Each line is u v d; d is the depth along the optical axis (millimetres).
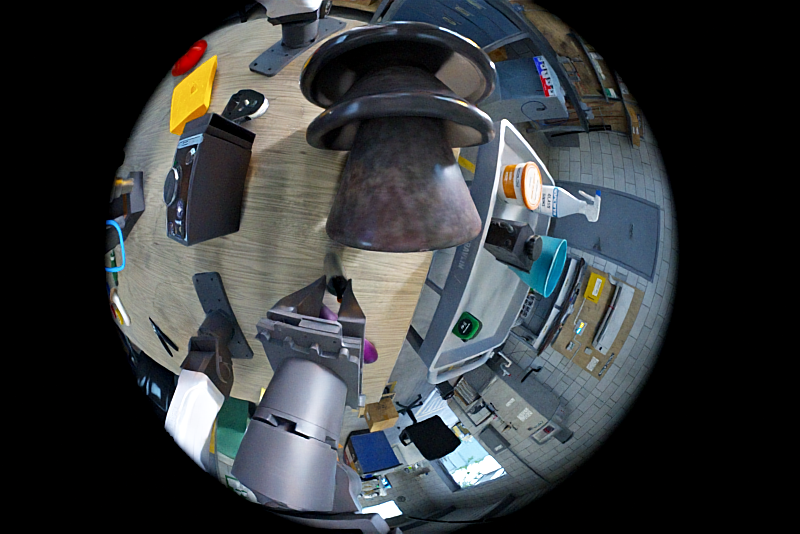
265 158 191
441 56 82
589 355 920
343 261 284
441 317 416
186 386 56
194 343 129
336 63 86
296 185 223
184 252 158
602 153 884
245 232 208
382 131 125
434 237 125
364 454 1472
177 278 155
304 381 80
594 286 1095
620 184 718
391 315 355
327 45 55
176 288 155
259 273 233
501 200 402
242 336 233
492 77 85
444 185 131
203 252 179
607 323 776
